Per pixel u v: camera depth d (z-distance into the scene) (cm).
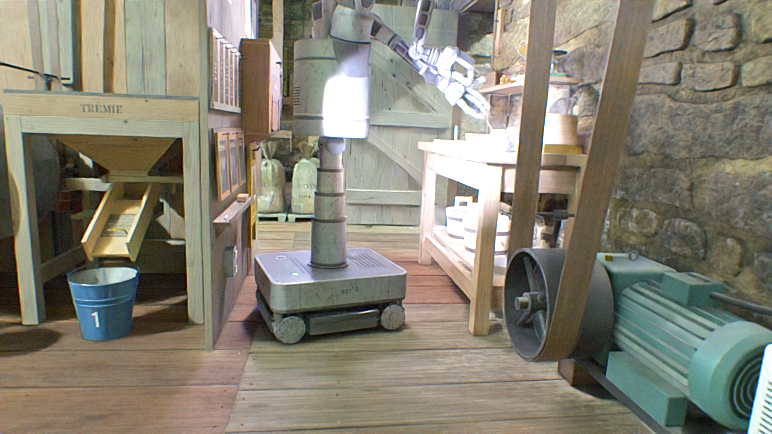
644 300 157.9
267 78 267.0
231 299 247.7
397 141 476.8
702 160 169.0
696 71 170.2
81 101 205.5
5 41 267.6
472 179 239.2
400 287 230.2
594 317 161.3
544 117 186.1
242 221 282.3
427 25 241.0
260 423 156.4
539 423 163.3
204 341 213.1
